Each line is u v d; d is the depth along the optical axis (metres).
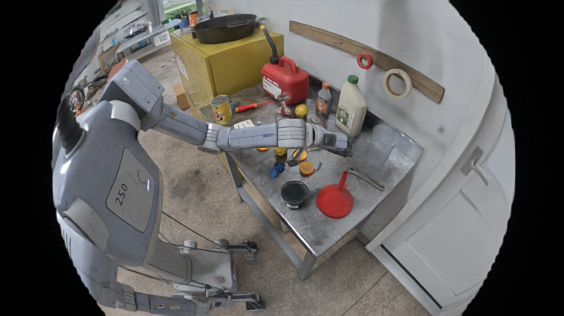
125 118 0.368
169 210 1.576
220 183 1.753
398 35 0.534
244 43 0.928
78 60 0.133
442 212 0.824
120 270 1.177
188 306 0.552
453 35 0.352
